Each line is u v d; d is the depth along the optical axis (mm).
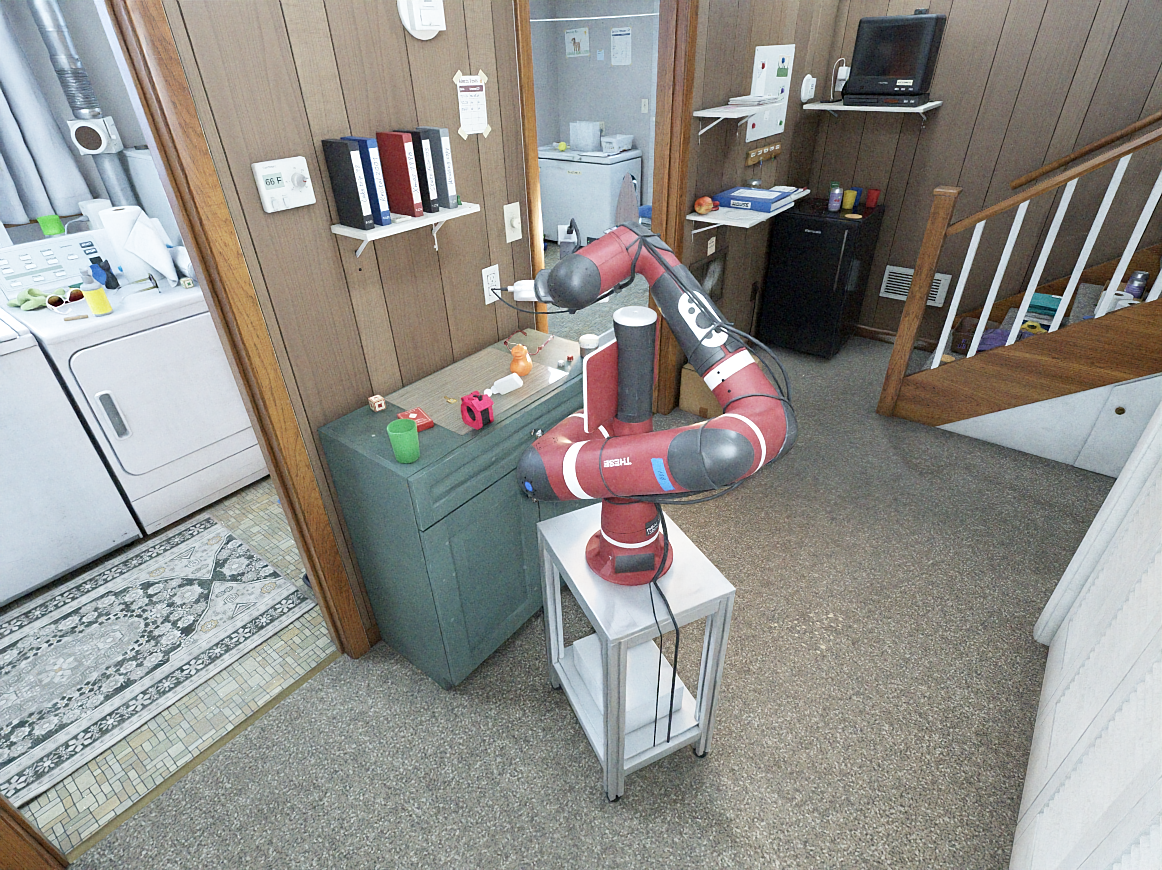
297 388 1566
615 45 5487
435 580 1618
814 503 2645
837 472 2828
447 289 1845
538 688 1924
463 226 1816
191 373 2478
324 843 1565
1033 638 2028
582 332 4282
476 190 1811
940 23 2895
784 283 3705
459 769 1715
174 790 1689
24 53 2593
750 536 2482
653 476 976
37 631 2169
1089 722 1311
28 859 1402
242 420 2706
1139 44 2748
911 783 1648
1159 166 2878
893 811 1590
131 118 2969
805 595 2212
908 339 2991
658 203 2767
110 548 2473
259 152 1316
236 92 1247
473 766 1721
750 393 1010
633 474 997
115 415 2335
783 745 1747
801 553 2392
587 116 5977
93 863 1541
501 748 1763
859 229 3372
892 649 2008
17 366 2049
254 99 1276
